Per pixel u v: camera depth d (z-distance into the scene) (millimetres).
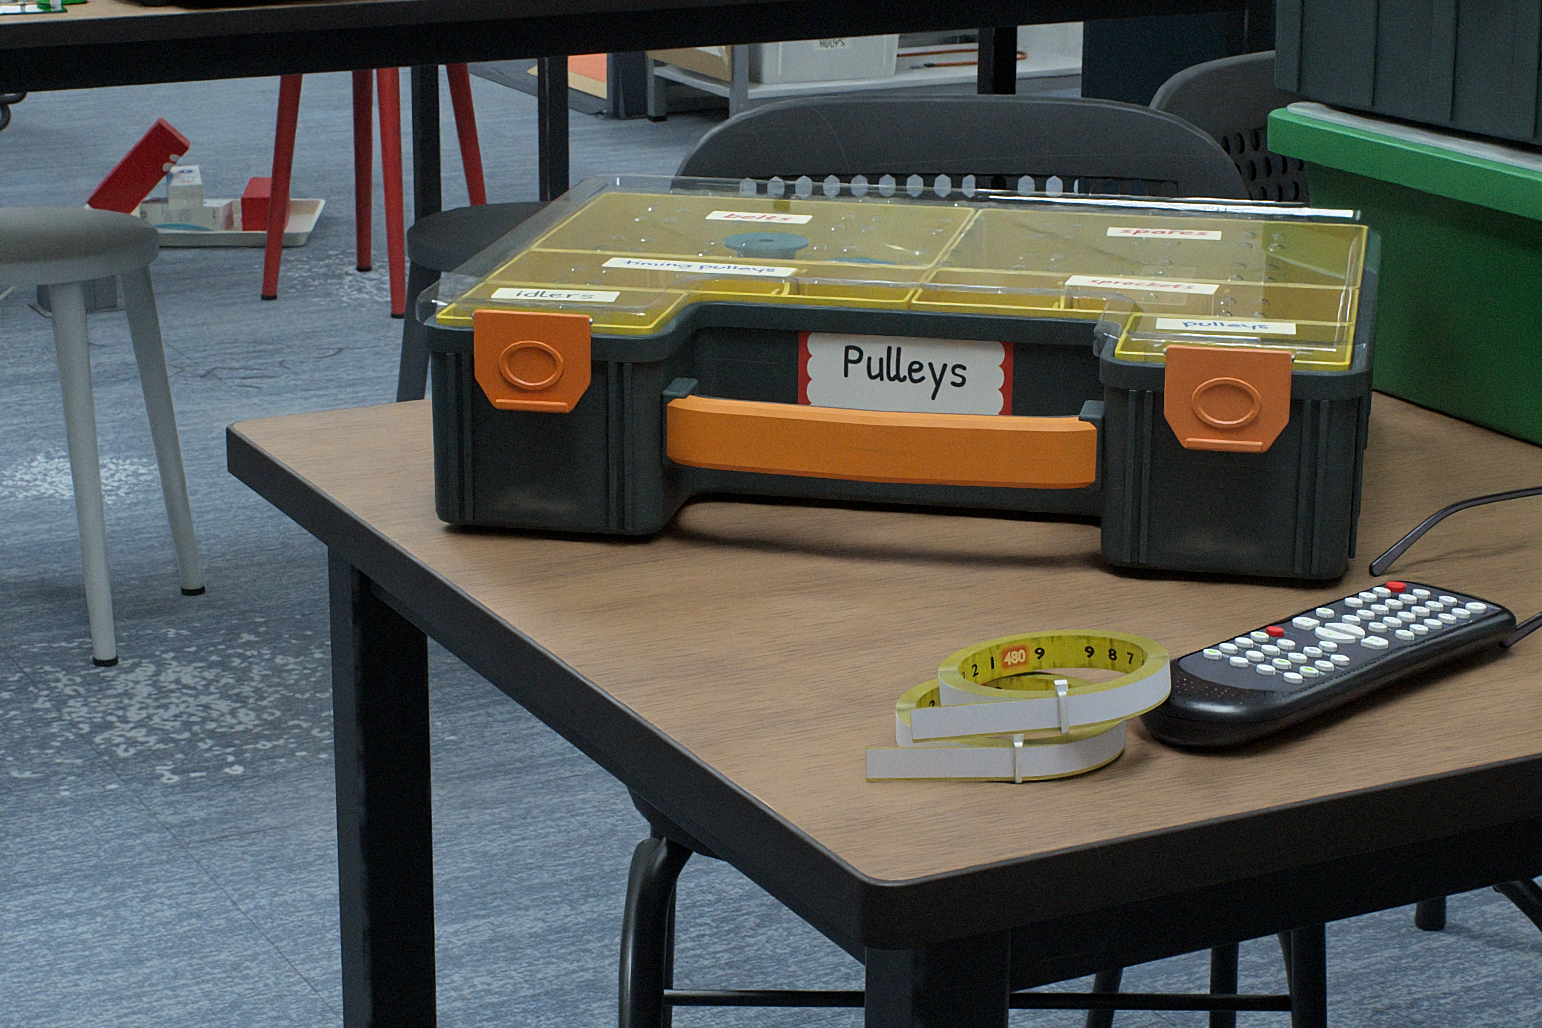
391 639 1638
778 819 1133
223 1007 2720
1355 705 1249
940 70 7007
